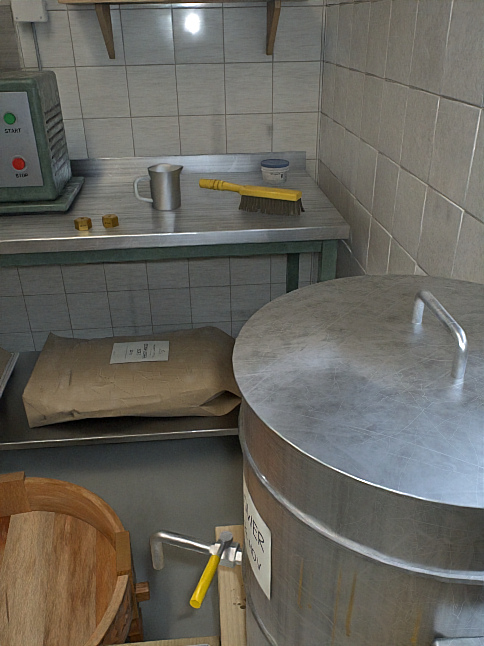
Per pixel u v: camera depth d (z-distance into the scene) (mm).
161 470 1825
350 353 470
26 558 1304
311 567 432
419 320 511
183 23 1687
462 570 369
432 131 988
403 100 1116
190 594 1428
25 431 1698
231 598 802
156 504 1697
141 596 1248
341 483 374
